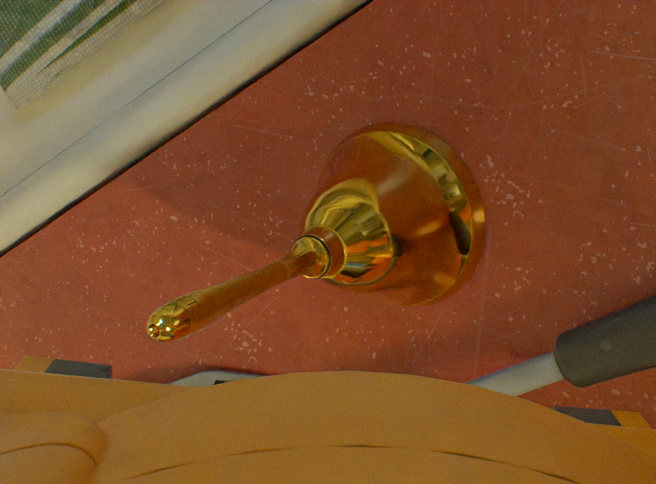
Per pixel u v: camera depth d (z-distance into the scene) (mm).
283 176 538
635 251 479
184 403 116
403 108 508
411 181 493
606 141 476
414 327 526
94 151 573
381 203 483
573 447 110
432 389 116
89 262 592
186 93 546
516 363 510
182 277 571
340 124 522
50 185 587
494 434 107
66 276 600
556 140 484
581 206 485
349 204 481
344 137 522
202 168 555
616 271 484
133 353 592
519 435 108
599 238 484
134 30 563
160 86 554
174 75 550
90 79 579
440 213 494
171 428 109
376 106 513
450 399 114
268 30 523
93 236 588
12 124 603
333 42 516
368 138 509
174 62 558
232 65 533
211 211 557
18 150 605
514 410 115
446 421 107
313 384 116
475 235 501
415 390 115
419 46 500
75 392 209
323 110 524
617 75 469
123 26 556
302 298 546
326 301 542
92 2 555
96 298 595
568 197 486
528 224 496
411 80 504
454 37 493
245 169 546
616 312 473
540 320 502
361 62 512
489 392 119
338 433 102
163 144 574
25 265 609
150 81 565
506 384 493
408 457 97
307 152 531
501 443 105
